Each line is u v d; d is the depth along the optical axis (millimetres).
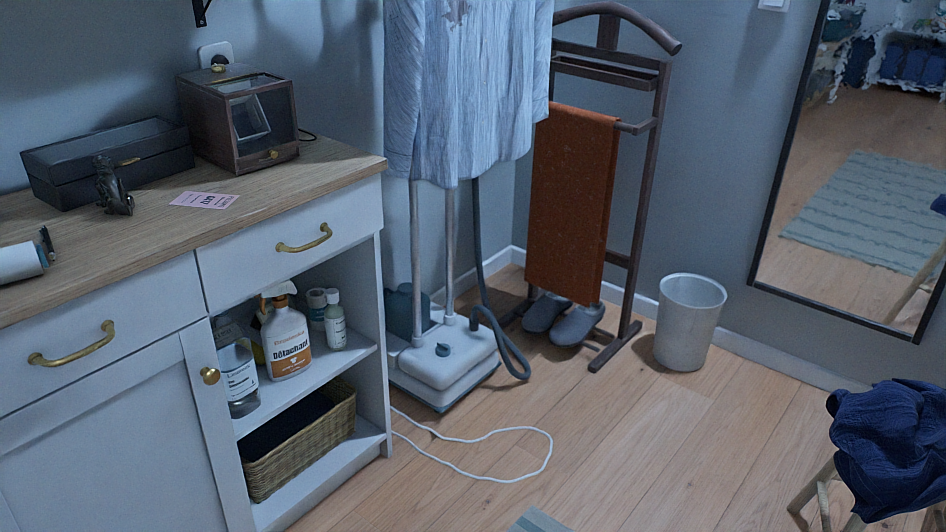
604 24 1963
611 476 1890
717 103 2077
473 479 1872
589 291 2206
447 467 1907
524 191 2694
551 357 2334
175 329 1206
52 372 1057
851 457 1357
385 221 2181
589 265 2165
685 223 2305
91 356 1099
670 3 2047
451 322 2190
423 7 1360
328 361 1666
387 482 1858
